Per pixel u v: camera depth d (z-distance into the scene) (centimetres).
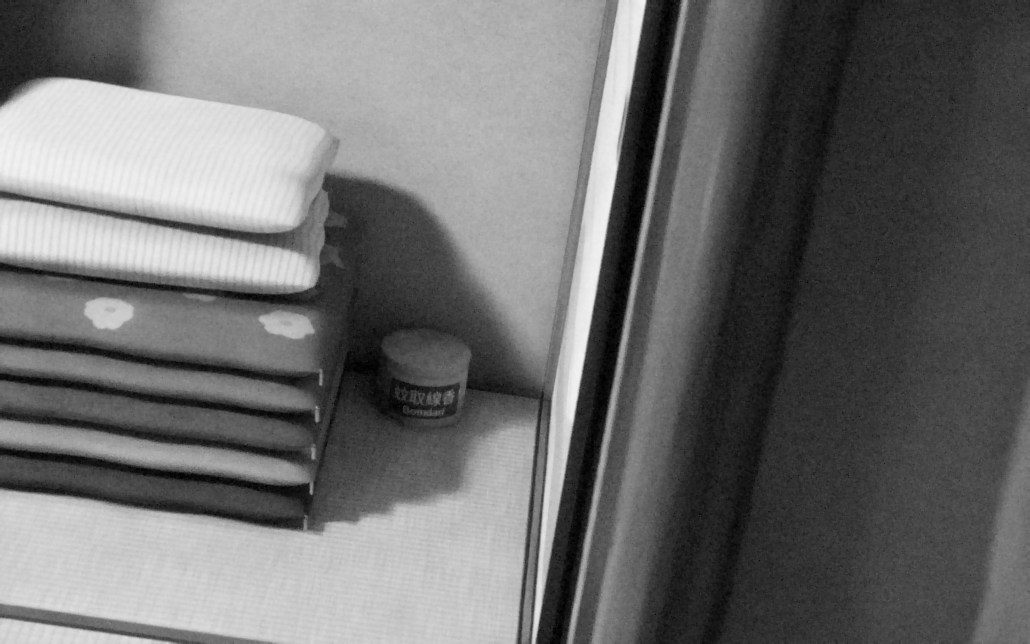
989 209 168.5
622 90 292.8
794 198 158.5
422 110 371.3
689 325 163.0
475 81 368.8
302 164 338.5
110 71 370.7
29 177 327.4
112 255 330.4
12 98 346.2
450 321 387.8
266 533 338.3
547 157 374.0
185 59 369.3
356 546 338.6
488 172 375.6
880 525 180.6
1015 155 166.6
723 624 176.5
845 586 183.2
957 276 171.0
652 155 274.8
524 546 345.4
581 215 373.2
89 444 334.2
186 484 337.7
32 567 321.3
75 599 315.8
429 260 383.0
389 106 371.3
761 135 155.6
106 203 329.5
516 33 364.9
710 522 169.4
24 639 305.6
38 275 334.8
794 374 175.1
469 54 366.8
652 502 169.6
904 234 169.7
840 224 169.5
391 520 346.7
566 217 378.5
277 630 316.0
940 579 182.5
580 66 366.9
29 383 331.8
